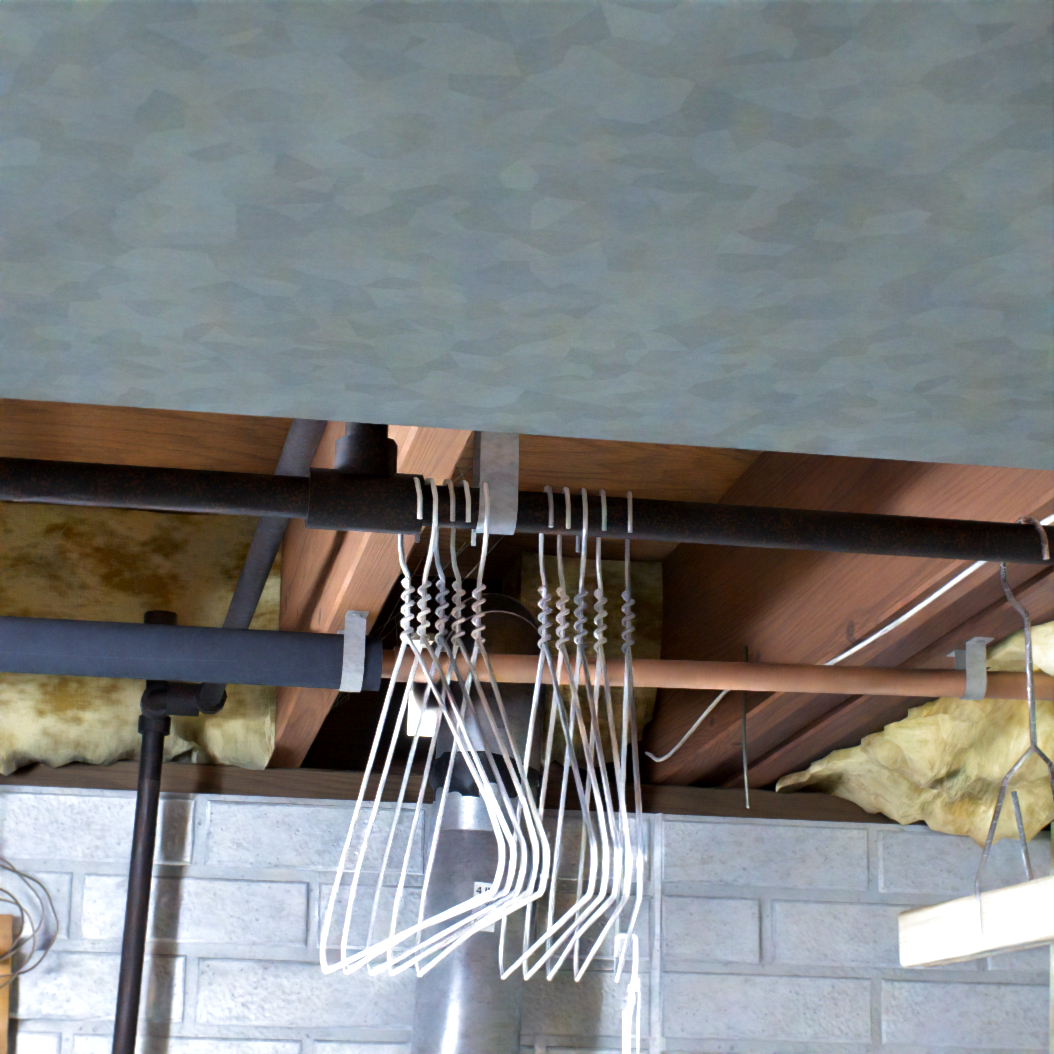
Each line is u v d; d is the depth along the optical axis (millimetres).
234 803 2458
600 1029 2463
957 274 607
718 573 2393
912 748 2295
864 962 2527
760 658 2220
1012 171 547
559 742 2619
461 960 2327
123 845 2428
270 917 2435
